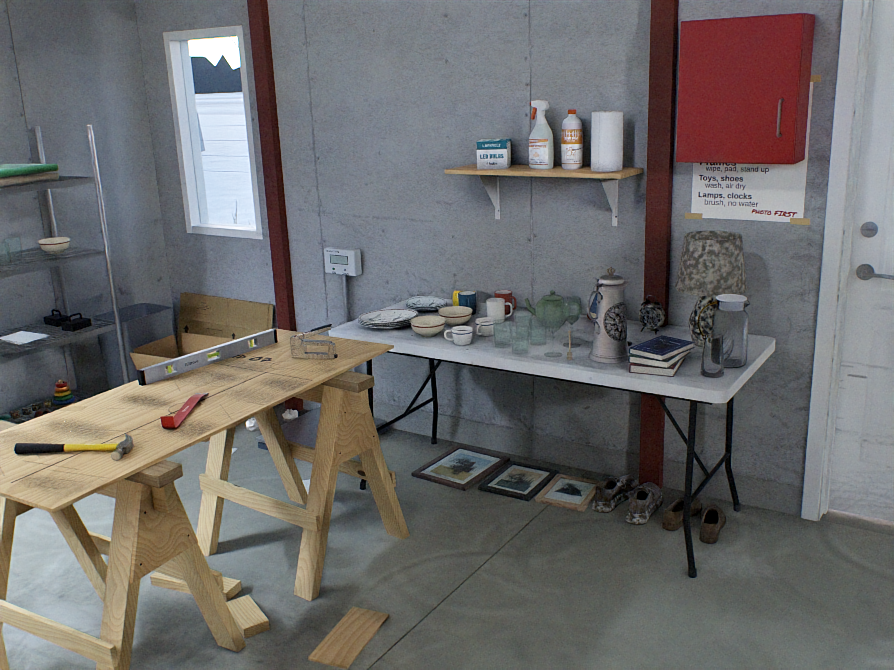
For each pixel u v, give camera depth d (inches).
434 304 161.63
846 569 126.94
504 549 135.93
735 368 123.44
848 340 135.33
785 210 131.38
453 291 167.53
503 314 150.36
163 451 99.89
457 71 155.11
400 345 141.91
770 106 122.03
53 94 180.38
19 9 172.31
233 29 180.29
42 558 138.72
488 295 163.53
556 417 162.31
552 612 119.62
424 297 164.62
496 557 133.78
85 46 185.07
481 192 158.74
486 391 169.34
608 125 135.68
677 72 134.83
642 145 140.66
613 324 127.00
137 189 200.17
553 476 158.47
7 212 175.28
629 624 116.37
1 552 107.70
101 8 187.11
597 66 141.32
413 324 142.94
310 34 170.19
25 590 129.99
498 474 159.68
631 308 148.81
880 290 130.95
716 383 117.93
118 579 97.47
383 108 165.48
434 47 156.36
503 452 170.73
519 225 156.29
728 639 112.53
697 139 128.51
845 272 131.77
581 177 137.37
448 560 133.48
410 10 157.06
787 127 121.54
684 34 125.74
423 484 158.68
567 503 147.90
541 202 152.80
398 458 169.94
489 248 160.83
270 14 174.16
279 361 130.44
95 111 188.87
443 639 114.82
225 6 179.85
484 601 122.73
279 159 181.71
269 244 190.24
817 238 130.09
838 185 126.23
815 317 133.10
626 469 157.24
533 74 147.56
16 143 175.11
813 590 122.22
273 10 173.50
